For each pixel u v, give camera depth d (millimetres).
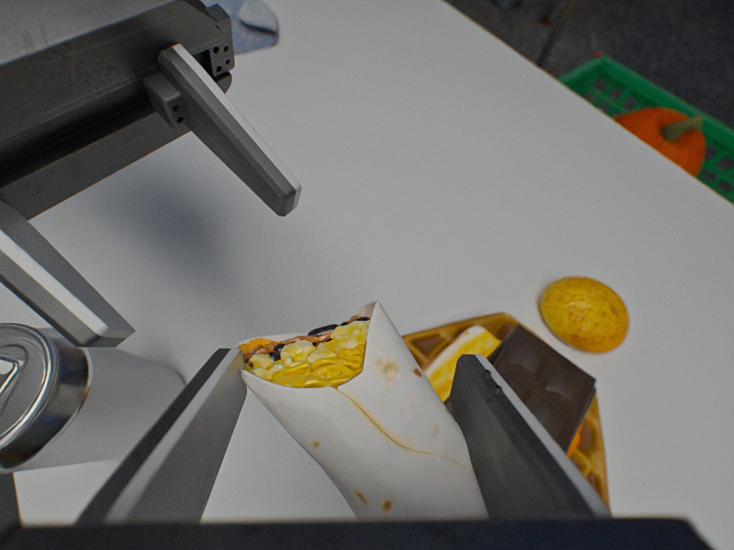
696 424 258
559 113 435
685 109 847
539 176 377
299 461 230
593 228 346
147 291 282
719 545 222
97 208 319
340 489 92
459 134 403
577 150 403
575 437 218
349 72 450
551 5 2028
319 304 286
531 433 71
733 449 251
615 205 363
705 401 267
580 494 57
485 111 428
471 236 331
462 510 82
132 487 53
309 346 110
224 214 325
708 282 322
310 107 410
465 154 387
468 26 528
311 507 218
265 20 465
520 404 80
